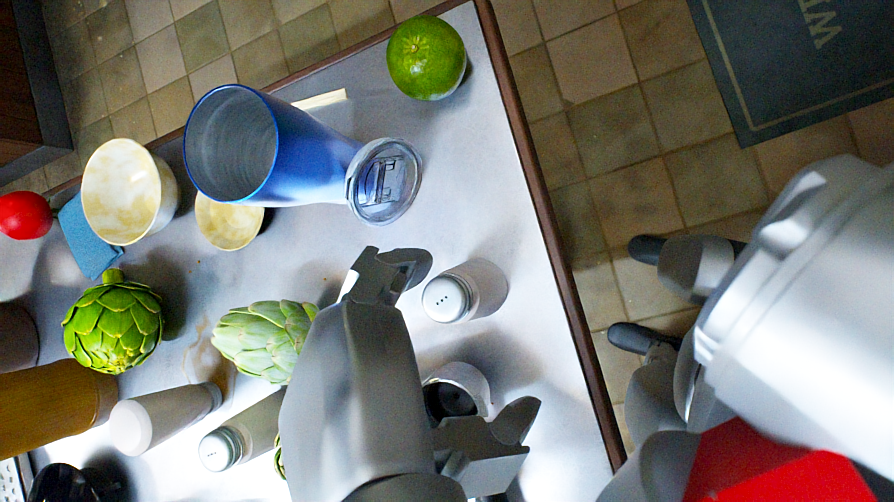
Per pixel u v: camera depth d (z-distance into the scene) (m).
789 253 0.097
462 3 0.491
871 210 0.087
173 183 0.562
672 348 1.192
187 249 0.603
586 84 1.342
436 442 0.202
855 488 0.082
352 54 0.530
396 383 0.186
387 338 0.200
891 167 0.095
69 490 0.607
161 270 0.617
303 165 0.379
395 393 0.183
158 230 0.567
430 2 1.476
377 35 0.519
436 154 0.501
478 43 0.485
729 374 0.102
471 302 0.394
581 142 1.349
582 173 1.351
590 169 1.343
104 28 1.886
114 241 0.560
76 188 0.659
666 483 0.107
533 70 1.386
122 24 1.857
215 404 0.578
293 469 0.197
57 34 1.968
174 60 1.783
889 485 0.082
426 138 0.504
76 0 1.928
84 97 1.926
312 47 1.605
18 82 1.825
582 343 0.461
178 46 1.776
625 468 0.119
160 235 0.616
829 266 0.086
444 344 0.502
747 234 1.230
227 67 1.711
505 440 0.221
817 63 1.173
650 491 0.104
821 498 0.085
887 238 0.083
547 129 1.377
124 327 0.537
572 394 0.464
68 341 0.530
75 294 0.664
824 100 1.170
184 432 0.611
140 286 0.592
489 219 0.485
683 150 1.272
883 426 0.081
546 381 0.471
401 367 0.192
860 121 1.153
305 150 0.378
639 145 1.304
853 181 0.097
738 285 0.099
